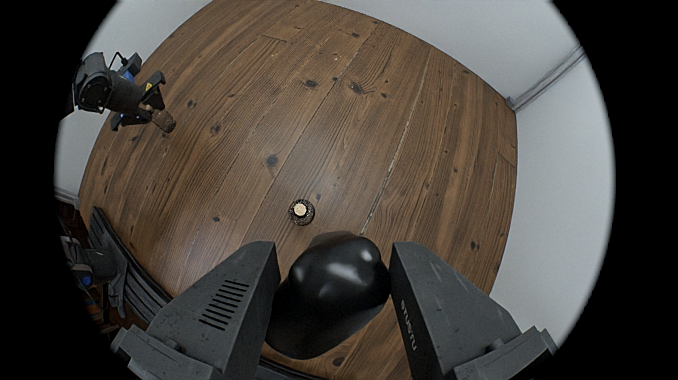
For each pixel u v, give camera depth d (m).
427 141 0.434
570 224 0.199
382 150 0.416
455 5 0.355
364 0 0.485
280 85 0.430
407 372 0.300
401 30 0.535
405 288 0.074
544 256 0.247
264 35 0.470
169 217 0.334
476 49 0.449
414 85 0.472
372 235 0.373
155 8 0.301
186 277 0.310
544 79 0.333
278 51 0.457
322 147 0.404
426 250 0.089
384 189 0.396
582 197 0.178
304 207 0.273
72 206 0.387
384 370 0.301
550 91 0.326
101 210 0.288
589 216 0.144
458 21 0.400
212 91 0.412
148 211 0.328
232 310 0.055
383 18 0.527
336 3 0.533
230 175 0.371
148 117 0.299
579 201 0.186
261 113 0.409
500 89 0.514
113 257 0.237
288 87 0.431
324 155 0.400
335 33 0.494
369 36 0.505
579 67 0.162
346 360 0.304
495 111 0.500
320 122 0.416
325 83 0.442
